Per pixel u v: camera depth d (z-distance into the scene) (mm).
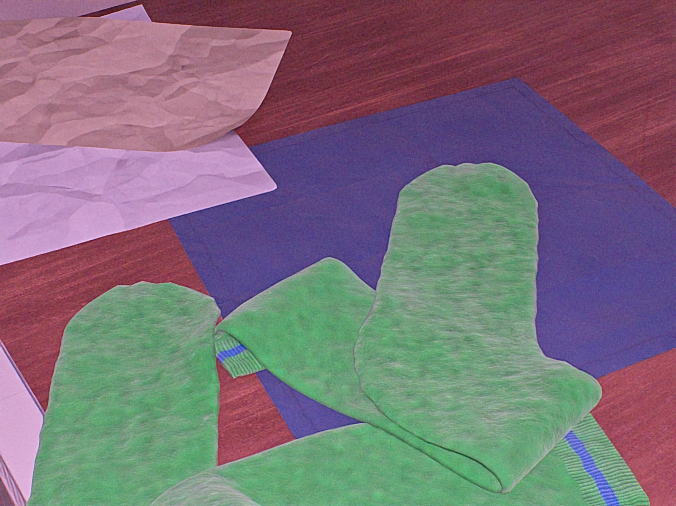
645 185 792
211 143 847
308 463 584
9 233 761
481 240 734
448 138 846
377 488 571
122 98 903
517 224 746
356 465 582
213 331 654
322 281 683
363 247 740
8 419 627
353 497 566
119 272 726
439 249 727
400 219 754
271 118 876
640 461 589
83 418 614
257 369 644
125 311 684
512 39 975
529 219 751
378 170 812
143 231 761
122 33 995
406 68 937
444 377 621
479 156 825
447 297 688
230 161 825
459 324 662
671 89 901
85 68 945
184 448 592
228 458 597
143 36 990
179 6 1041
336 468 581
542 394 596
